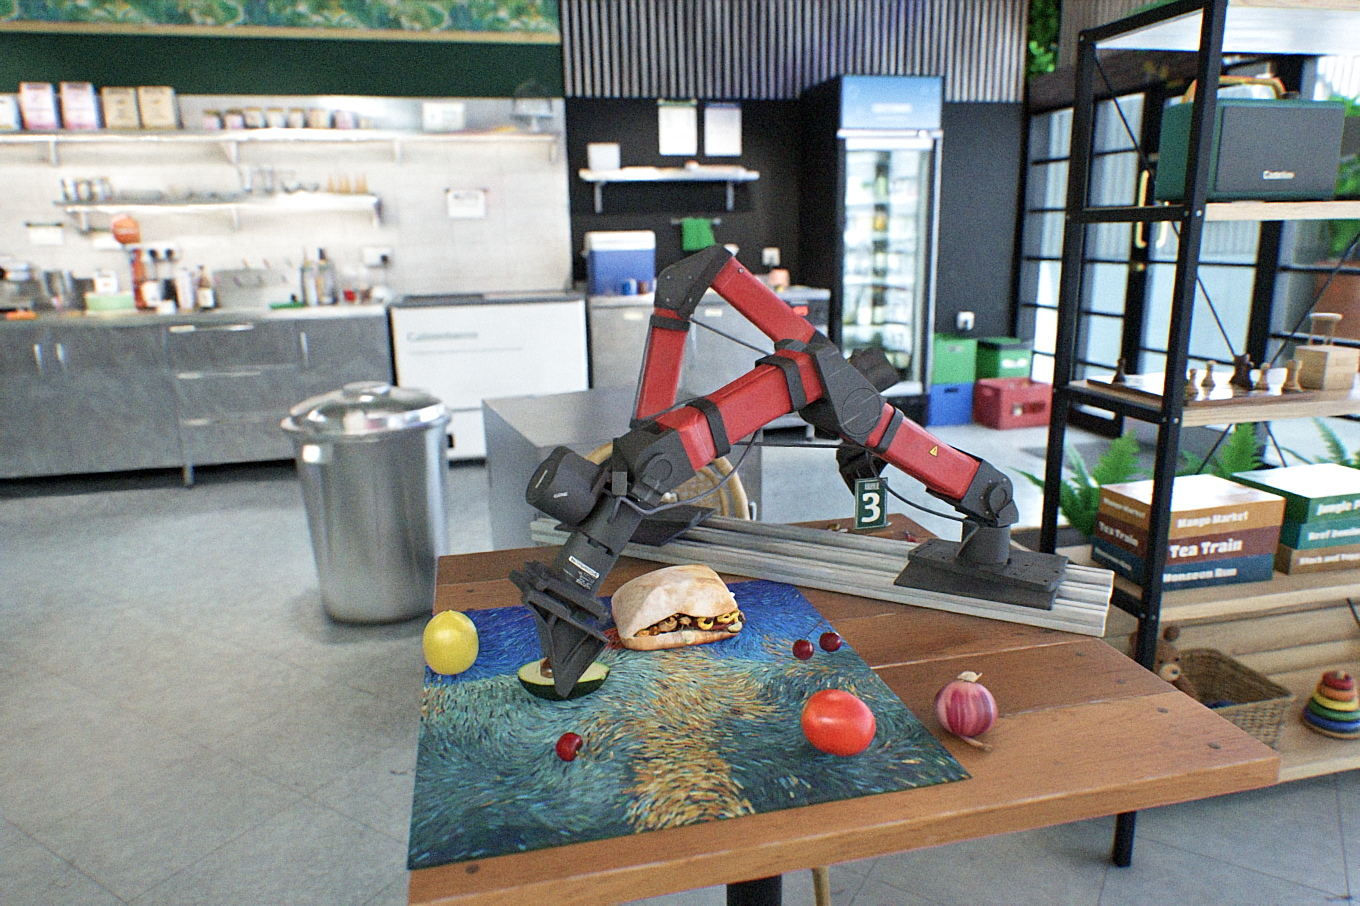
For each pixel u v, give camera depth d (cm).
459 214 527.5
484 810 79.9
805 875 179.7
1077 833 190.3
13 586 340.4
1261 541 177.0
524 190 533.9
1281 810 196.2
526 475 244.6
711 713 95.3
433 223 526.8
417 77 507.5
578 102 529.5
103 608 318.2
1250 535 176.1
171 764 222.3
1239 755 86.0
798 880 178.3
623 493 93.6
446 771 85.9
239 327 448.9
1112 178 630.9
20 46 463.0
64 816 202.8
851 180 525.2
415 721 239.8
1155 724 91.6
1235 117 157.1
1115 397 174.0
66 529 407.3
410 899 69.5
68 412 444.3
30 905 175.6
